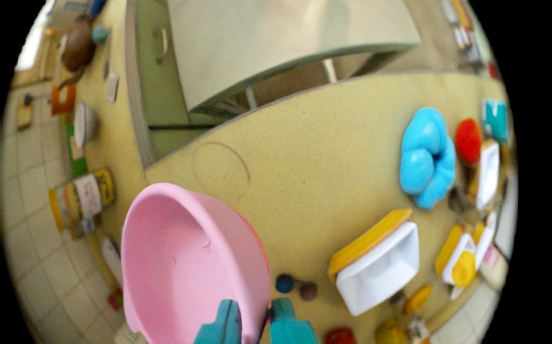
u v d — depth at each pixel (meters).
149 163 0.236
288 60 0.221
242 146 0.176
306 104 0.149
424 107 0.108
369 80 0.125
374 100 0.129
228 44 0.232
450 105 0.086
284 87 0.934
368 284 0.159
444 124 0.077
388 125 0.131
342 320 0.215
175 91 0.351
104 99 0.212
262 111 0.161
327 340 0.190
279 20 0.202
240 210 0.197
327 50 0.202
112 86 0.190
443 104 0.093
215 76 0.252
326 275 0.195
